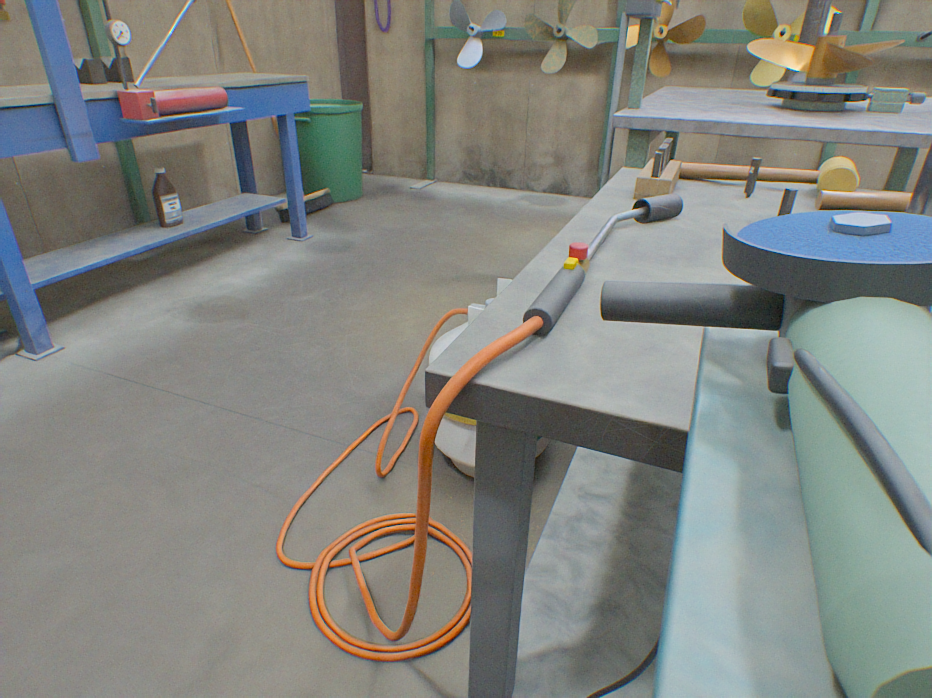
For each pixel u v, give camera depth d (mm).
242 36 3148
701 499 228
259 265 2710
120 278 2540
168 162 3093
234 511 1310
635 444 446
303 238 3055
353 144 3643
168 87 2136
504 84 3862
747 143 3459
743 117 1334
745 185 1159
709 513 222
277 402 1702
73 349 1966
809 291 266
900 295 248
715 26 3275
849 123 1263
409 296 2413
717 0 3221
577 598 908
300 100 2819
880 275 246
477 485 579
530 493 608
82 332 2078
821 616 156
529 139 3953
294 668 987
